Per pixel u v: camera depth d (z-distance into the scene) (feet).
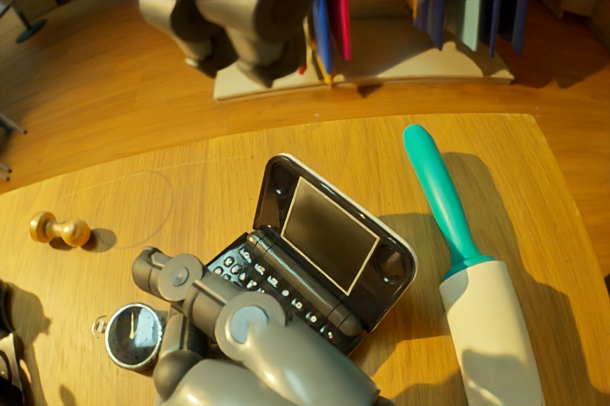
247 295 0.386
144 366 0.790
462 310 0.662
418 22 4.151
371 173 0.957
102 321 0.854
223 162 1.036
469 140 0.967
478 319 0.632
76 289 0.934
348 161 0.982
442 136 0.983
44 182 1.136
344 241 0.717
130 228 0.988
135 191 1.041
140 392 0.798
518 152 0.932
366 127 1.025
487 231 0.848
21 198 1.128
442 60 4.958
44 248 1.012
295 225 0.794
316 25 4.059
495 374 0.583
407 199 0.912
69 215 1.048
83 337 0.873
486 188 0.897
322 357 0.331
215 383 0.324
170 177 1.042
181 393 0.329
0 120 5.898
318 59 4.617
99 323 0.853
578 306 0.730
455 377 0.724
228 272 0.837
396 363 0.757
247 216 0.951
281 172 0.768
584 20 5.761
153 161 1.080
